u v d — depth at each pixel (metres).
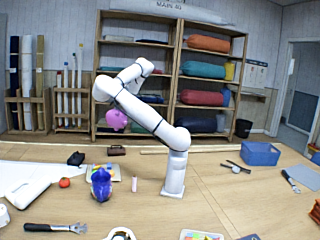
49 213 0.726
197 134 3.367
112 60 3.159
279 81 3.808
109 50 3.099
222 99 3.279
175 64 2.906
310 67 4.324
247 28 3.486
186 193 1.000
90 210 0.796
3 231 0.561
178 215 0.834
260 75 3.824
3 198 0.731
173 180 0.938
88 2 2.785
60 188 0.903
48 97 2.989
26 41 2.529
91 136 3.169
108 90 0.827
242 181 1.144
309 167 1.358
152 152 1.413
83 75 3.101
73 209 0.781
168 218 0.810
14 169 0.969
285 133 4.424
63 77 3.032
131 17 2.839
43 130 3.024
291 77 5.007
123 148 1.369
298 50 4.678
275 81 3.926
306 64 4.447
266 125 4.208
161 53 3.300
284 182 1.141
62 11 2.730
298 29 3.180
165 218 0.809
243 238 0.704
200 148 1.591
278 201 0.949
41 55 2.688
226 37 3.454
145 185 1.037
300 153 3.242
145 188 1.011
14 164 1.016
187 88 3.586
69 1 2.707
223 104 3.423
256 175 1.222
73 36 2.898
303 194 1.004
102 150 1.379
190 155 1.450
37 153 1.196
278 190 1.053
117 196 0.919
